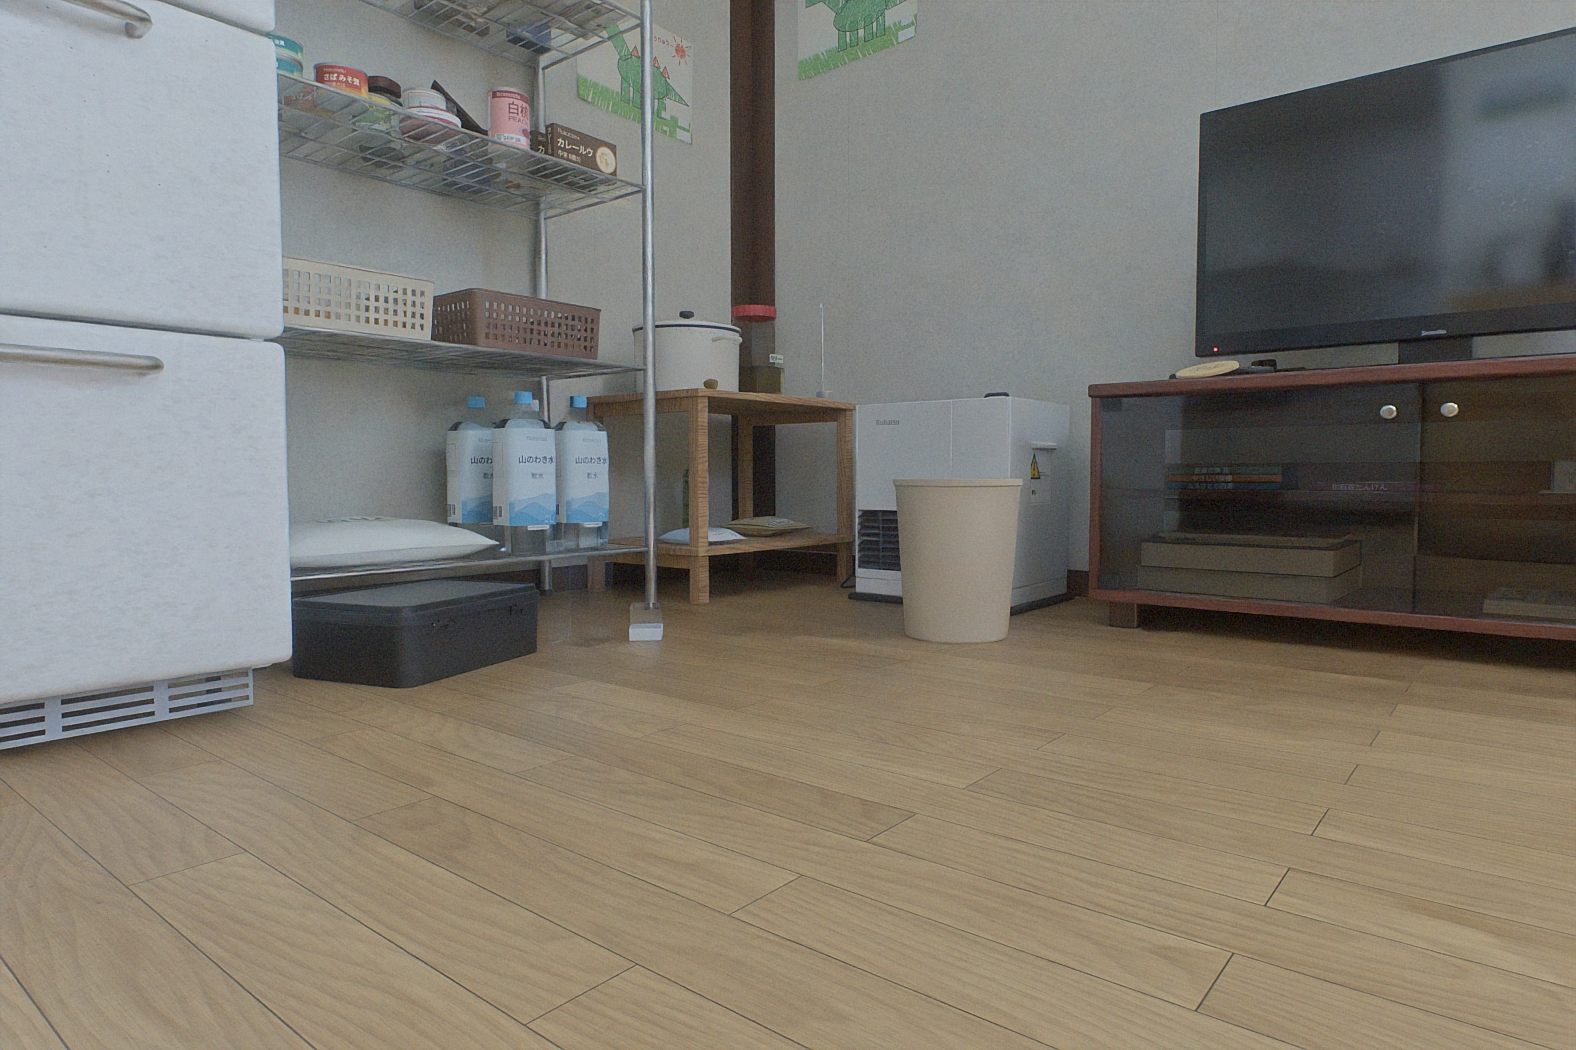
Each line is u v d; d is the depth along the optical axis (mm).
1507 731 1008
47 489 888
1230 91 1881
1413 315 1513
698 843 704
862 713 1086
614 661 1387
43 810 774
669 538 2127
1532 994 499
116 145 922
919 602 1556
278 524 1051
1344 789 823
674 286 2471
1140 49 1989
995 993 501
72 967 528
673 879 642
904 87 2359
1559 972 521
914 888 628
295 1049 453
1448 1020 476
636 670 1324
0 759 913
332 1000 495
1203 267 1713
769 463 2678
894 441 1991
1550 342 1581
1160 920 582
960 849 693
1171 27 1948
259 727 1028
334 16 1768
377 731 1011
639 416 2389
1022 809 775
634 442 2379
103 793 816
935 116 2306
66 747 953
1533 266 1415
